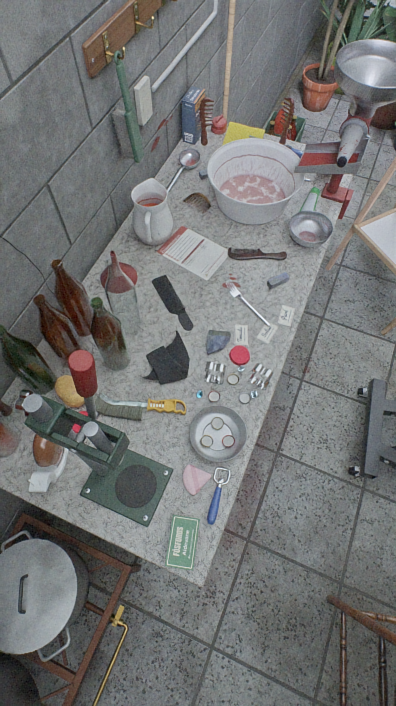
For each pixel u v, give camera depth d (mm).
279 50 2582
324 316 2186
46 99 876
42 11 784
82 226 1185
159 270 1319
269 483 1782
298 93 3118
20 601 1101
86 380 448
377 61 1188
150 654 1500
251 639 1522
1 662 1172
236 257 1333
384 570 1628
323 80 2843
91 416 628
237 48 1858
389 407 1788
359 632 1533
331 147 1278
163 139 1482
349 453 1844
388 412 1794
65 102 933
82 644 1513
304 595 1588
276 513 1726
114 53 978
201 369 1156
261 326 1222
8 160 838
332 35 3511
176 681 1463
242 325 1223
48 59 841
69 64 902
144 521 959
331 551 1660
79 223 1165
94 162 1126
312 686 1458
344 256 2379
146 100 1236
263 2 1966
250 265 1330
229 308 1252
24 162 881
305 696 1447
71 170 1043
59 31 841
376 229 2037
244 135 1633
